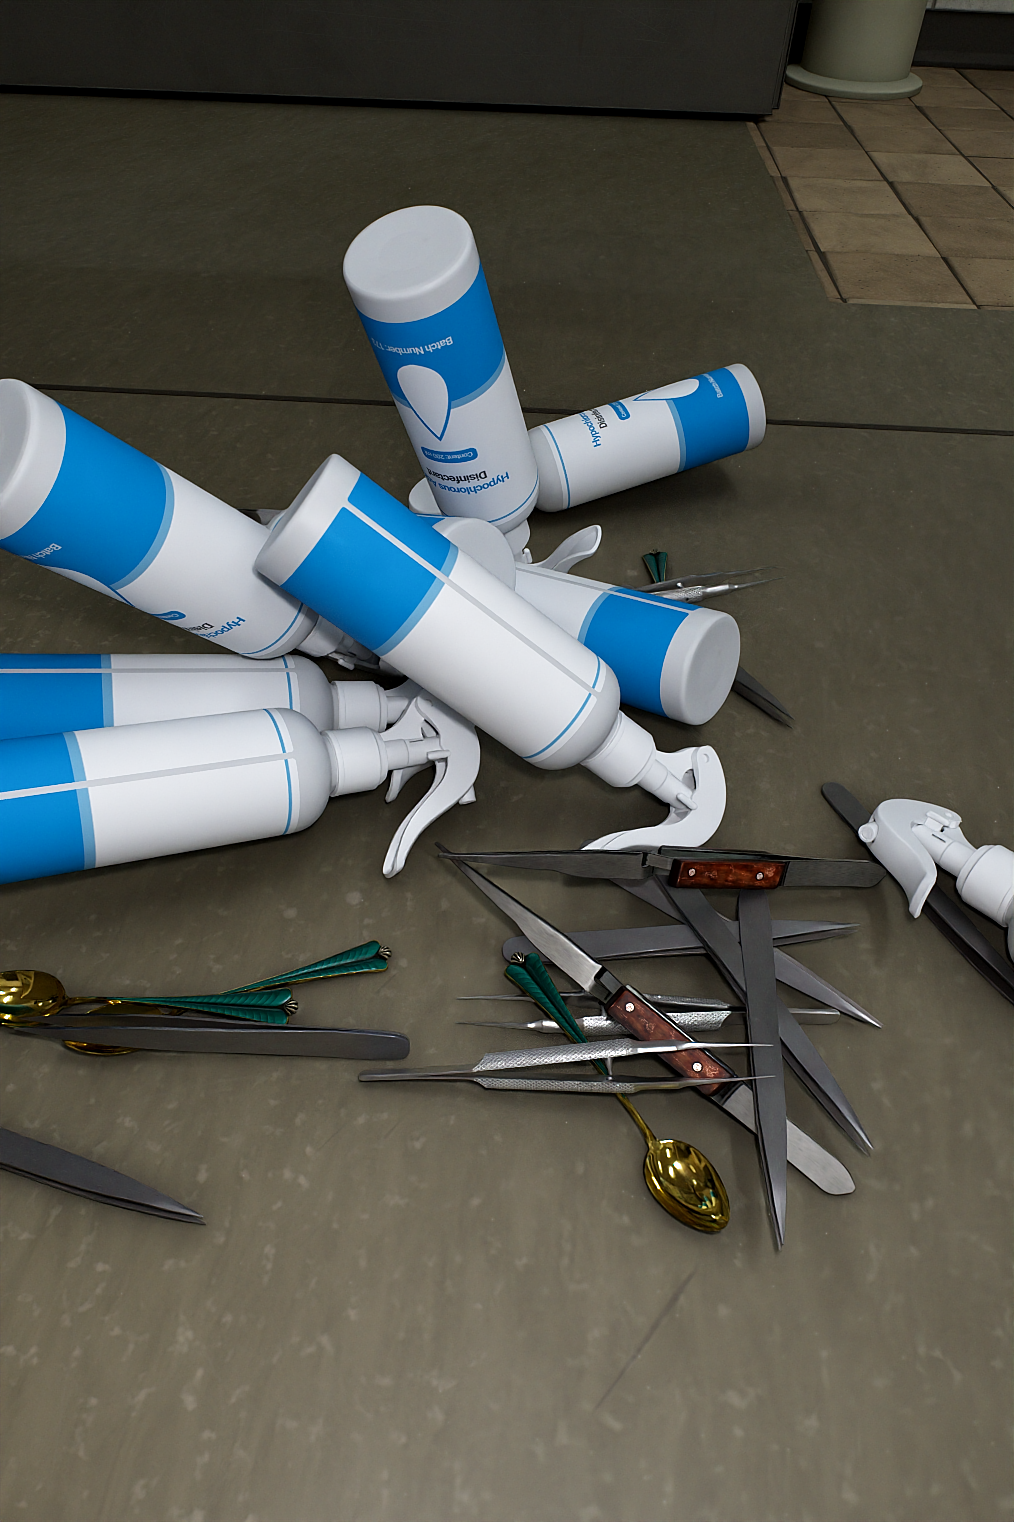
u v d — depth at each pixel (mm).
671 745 435
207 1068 324
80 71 1115
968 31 1360
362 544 315
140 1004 330
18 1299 275
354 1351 269
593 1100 321
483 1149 309
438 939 361
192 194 914
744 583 520
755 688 451
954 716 454
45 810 311
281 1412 259
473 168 995
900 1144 314
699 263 835
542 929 334
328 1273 282
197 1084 320
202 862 382
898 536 556
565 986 350
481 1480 250
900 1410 264
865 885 372
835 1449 257
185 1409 259
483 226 880
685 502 573
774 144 1093
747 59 1107
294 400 643
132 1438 254
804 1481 252
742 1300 281
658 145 1072
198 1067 324
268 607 356
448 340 346
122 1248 285
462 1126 313
